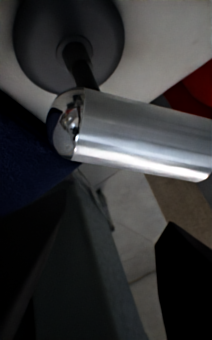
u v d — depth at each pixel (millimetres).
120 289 931
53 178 281
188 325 61
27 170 271
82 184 1140
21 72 224
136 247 2196
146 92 282
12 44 206
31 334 875
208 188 691
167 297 70
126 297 960
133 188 1560
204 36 251
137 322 954
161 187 746
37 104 252
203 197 674
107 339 702
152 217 1886
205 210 658
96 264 834
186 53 260
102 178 1415
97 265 835
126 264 2415
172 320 66
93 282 793
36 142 251
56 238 903
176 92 832
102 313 741
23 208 52
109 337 705
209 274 58
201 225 649
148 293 2685
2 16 191
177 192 715
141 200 1680
